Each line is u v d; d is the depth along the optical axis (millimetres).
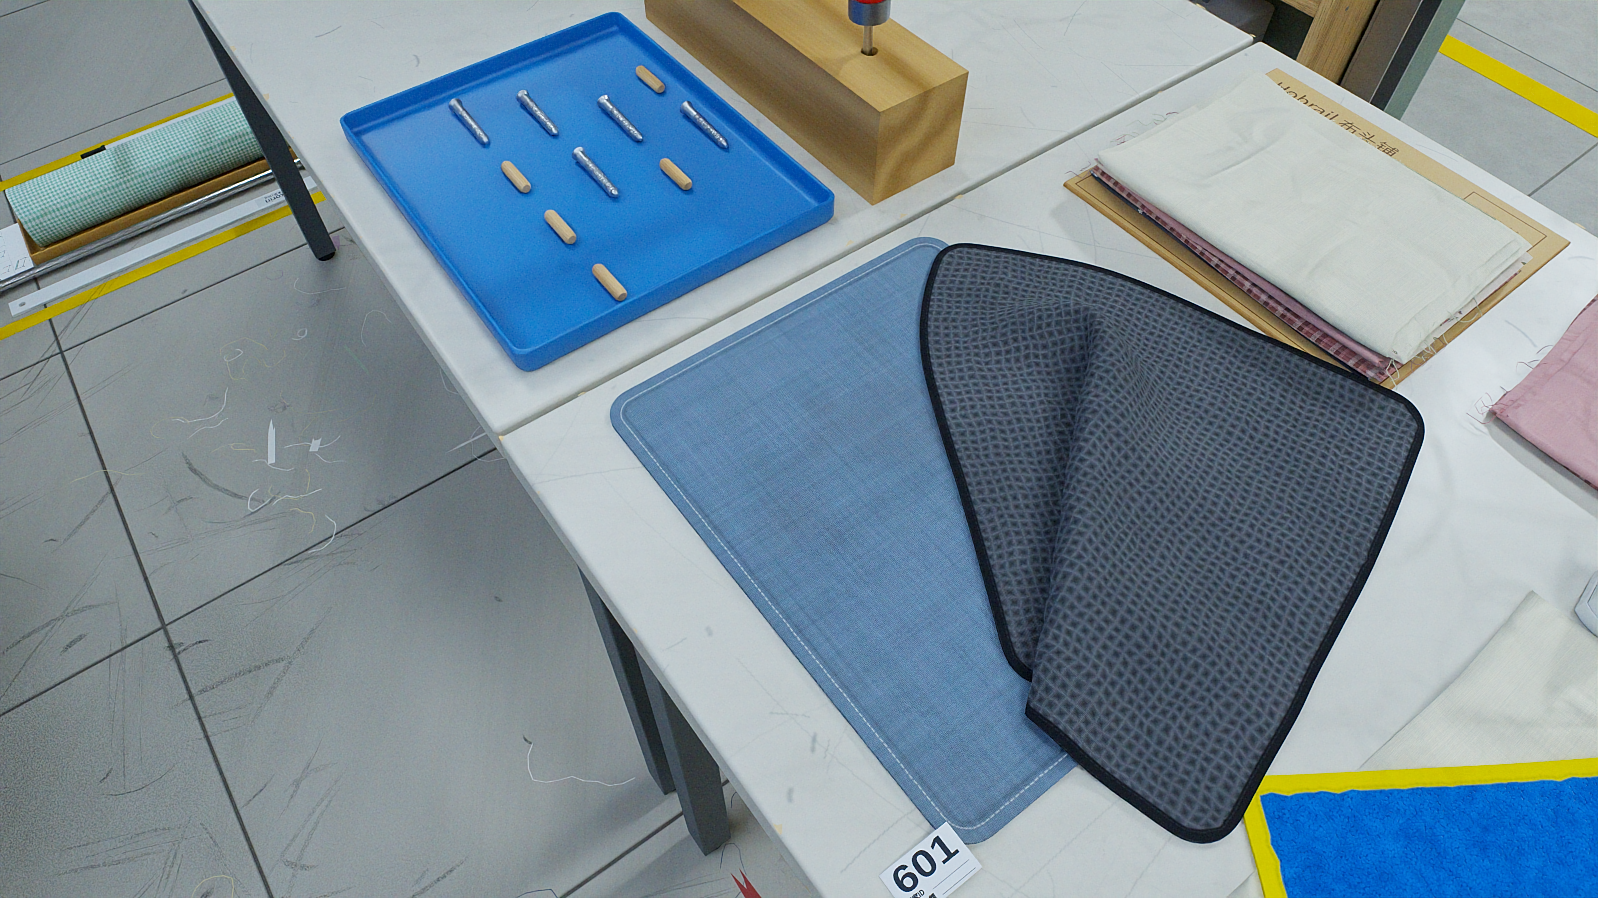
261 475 1440
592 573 481
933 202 638
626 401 537
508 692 1242
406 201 634
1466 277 555
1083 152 666
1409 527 491
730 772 429
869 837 405
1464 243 568
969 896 391
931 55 612
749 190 638
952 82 600
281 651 1274
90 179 1695
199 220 1772
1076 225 623
